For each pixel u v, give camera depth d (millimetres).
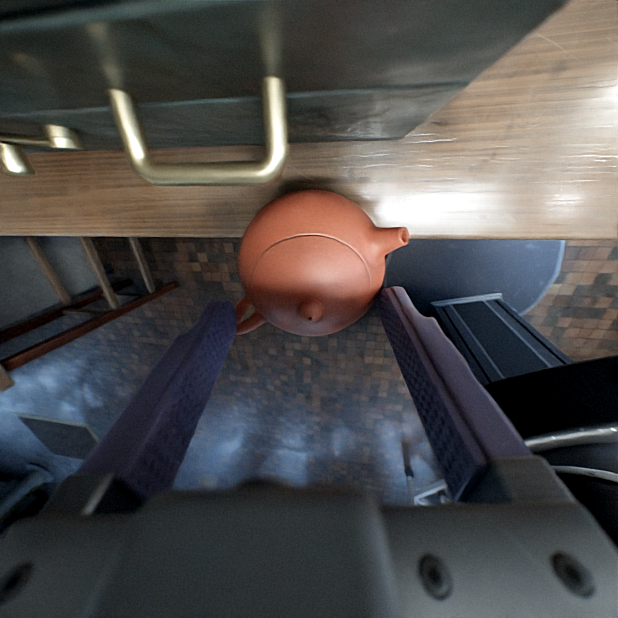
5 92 65
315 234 113
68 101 73
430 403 84
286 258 114
